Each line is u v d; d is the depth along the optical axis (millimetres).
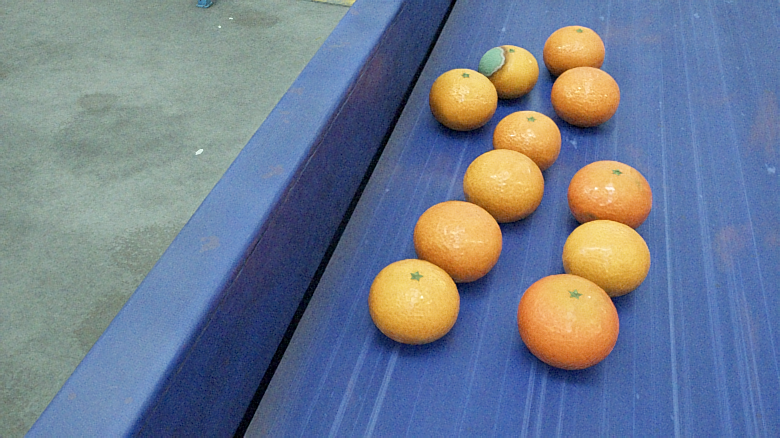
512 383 421
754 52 765
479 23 793
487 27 786
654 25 807
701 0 867
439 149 603
